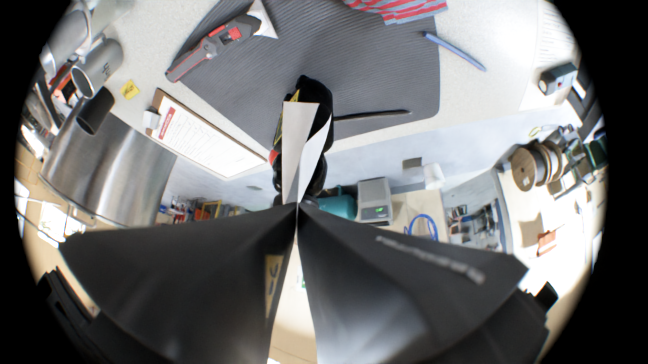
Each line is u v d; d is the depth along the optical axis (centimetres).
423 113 23.9
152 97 21.7
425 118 24.8
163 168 57.3
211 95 23.3
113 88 16.0
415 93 20.7
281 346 190.7
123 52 10.7
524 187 95.8
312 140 9.3
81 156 17.4
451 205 320.9
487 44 9.3
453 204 313.8
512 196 120.5
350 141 34.0
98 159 23.8
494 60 10.6
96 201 22.1
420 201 205.0
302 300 223.2
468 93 17.8
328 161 183.5
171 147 37.9
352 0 10.3
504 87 13.3
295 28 14.5
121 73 14.1
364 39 15.0
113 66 10.1
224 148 38.1
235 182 257.8
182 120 28.4
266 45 16.4
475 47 10.8
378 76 19.5
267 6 11.7
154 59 14.8
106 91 15.1
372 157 169.8
